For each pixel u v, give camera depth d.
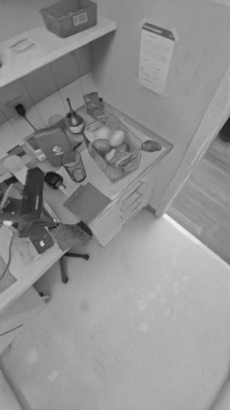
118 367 1.170
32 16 0.601
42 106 0.837
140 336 1.245
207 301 1.329
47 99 0.833
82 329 1.273
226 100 0.542
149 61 0.651
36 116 0.846
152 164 0.811
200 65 0.539
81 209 0.710
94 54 0.830
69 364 1.184
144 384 1.126
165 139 0.881
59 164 0.803
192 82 0.593
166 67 0.620
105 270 1.452
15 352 1.220
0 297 0.582
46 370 1.171
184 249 1.509
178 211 1.668
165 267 1.449
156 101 0.759
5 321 0.789
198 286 1.378
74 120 0.848
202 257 1.475
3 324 0.794
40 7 0.601
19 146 0.816
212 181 1.805
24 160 0.844
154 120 0.846
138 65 0.700
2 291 0.589
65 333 1.265
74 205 0.719
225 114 0.584
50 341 1.245
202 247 1.510
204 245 1.519
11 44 0.572
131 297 1.358
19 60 0.523
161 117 0.801
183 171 0.929
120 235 1.581
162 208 1.440
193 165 0.859
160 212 1.526
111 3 0.603
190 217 1.637
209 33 0.469
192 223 1.611
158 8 0.513
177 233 1.573
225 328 1.248
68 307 1.339
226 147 2.001
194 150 0.776
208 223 1.606
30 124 0.830
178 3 0.471
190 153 0.806
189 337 1.232
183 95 0.650
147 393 1.105
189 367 1.157
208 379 1.125
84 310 1.328
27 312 0.978
